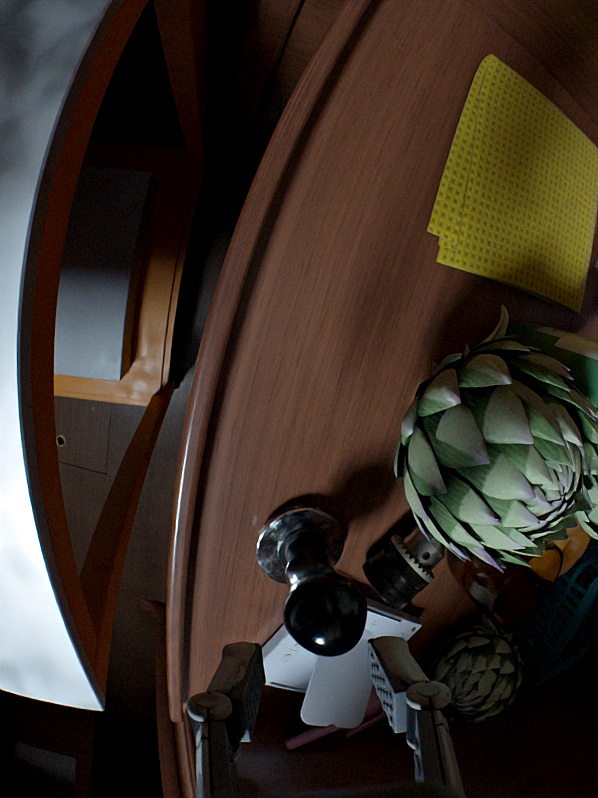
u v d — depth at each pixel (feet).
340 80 0.535
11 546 0.410
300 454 0.761
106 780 2.954
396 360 0.786
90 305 1.839
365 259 0.686
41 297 0.412
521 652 1.664
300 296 0.658
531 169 0.726
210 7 1.960
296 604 0.580
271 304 0.640
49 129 0.272
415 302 0.760
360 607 0.609
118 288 1.901
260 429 0.707
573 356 0.688
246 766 0.780
